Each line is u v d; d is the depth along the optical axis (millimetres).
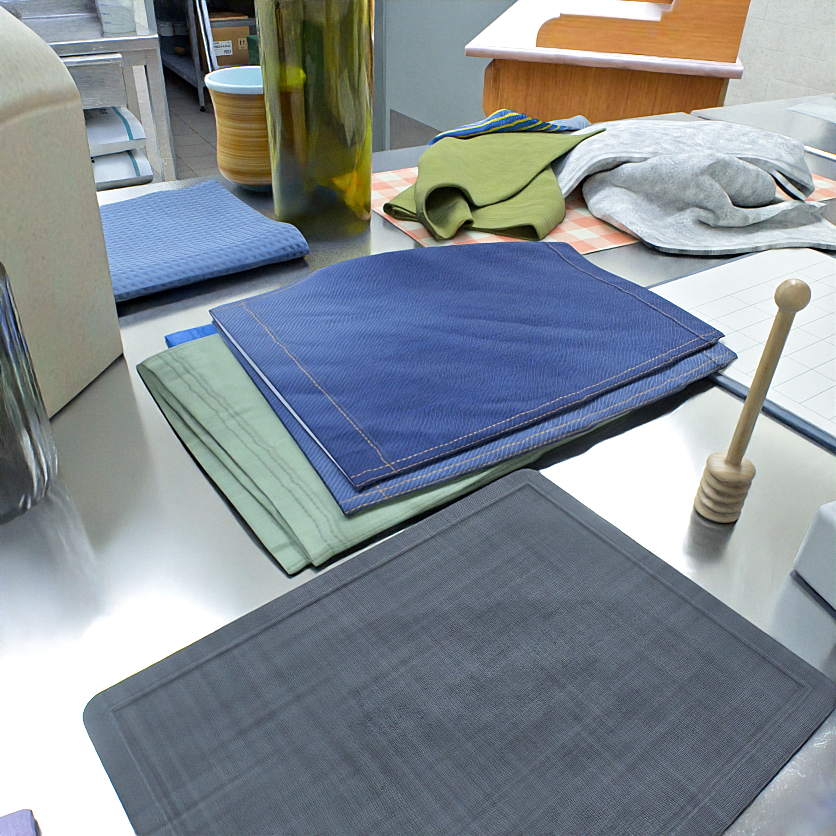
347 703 247
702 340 433
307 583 289
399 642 267
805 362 433
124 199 629
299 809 218
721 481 317
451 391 380
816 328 467
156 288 474
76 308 377
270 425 362
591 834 214
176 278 481
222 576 295
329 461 336
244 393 383
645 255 562
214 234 545
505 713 245
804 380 416
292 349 409
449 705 247
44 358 360
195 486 337
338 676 255
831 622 284
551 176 638
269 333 422
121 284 466
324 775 227
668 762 233
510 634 272
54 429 369
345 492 321
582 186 683
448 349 413
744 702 251
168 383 393
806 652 272
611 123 712
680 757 234
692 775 229
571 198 656
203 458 348
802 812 224
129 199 593
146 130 2950
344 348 411
